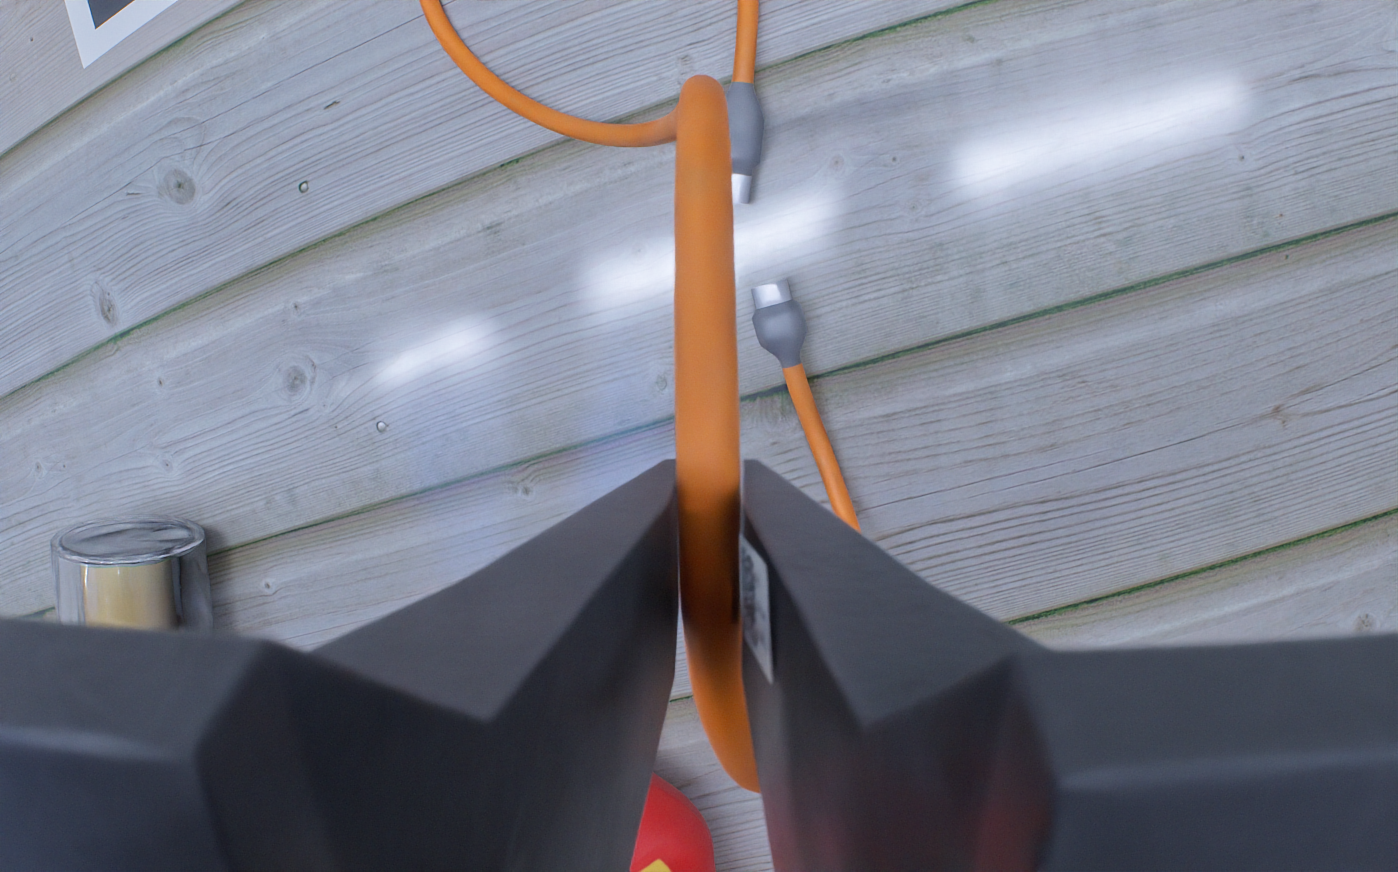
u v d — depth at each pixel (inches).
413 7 12.06
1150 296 11.13
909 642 2.39
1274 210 10.60
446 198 12.53
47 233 13.91
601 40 11.72
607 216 12.18
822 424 12.02
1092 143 10.89
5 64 13.47
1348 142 10.22
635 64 11.71
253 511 14.12
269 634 14.54
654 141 9.21
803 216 11.73
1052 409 11.64
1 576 15.64
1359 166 10.25
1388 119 10.05
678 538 3.94
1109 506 11.74
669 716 13.48
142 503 14.55
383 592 13.95
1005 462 11.88
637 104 11.81
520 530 13.31
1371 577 11.22
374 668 2.26
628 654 3.14
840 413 12.15
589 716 2.75
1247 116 10.43
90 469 14.64
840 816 2.23
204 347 13.71
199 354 13.75
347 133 12.60
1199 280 10.96
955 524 12.17
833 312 11.91
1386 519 11.04
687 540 3.85
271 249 13.17
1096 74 10.70
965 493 12.06
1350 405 10.87
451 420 13.16
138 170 13.34
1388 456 10.88
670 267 12.17
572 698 2.59
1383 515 11.04
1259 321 10.91
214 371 13.76
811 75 11.35
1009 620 12.29
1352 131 10.18
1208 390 11.21
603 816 2.95
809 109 11.44
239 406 13.79
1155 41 10.47
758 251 11.92
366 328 13.13
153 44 12.88
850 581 2.80
